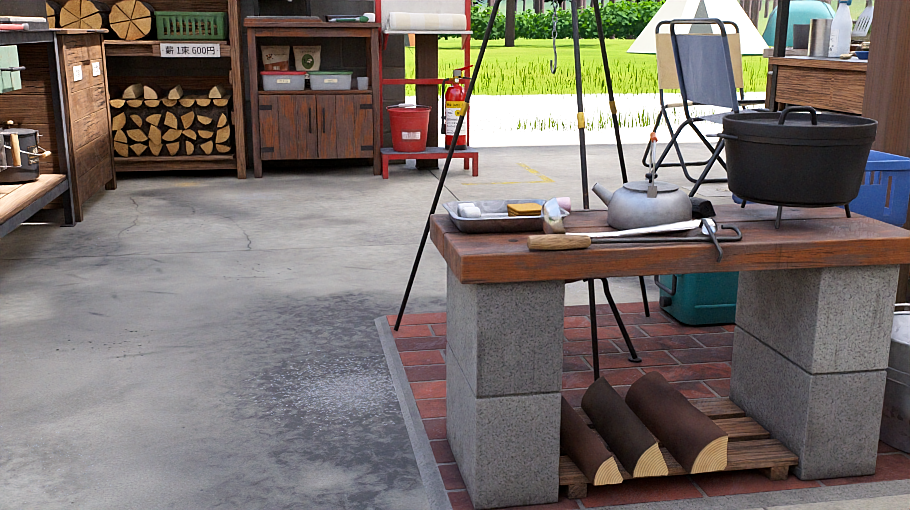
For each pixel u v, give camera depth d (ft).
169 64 17.022
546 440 5.087
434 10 16.817
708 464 5.252
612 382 6.970
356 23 16.093
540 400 5.022
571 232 5.194
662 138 22.665
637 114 29.104
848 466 5.501
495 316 4.856
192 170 17.346
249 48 15.924
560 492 5.323
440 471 5.568
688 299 8.201
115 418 6.394
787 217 5.628
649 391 5.983
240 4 17.001
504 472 5.087
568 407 5.728
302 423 6.318
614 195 5.307
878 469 5.628
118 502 5.272
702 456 5.231
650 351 7.656
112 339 7.999
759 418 5.922
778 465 5.447
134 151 16.020
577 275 4.821
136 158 15.963
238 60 15.875
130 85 16.886
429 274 10.131
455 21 16.235
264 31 15.919
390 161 18.210
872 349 5.336
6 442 6.028
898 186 6.492
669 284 8.510
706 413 6.067
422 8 16.769
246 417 6.413
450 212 5.247
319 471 5.639
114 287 9.583
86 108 13.487
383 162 16.423
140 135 15.962
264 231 12.222
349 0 17.345
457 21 16.241
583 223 5.434
